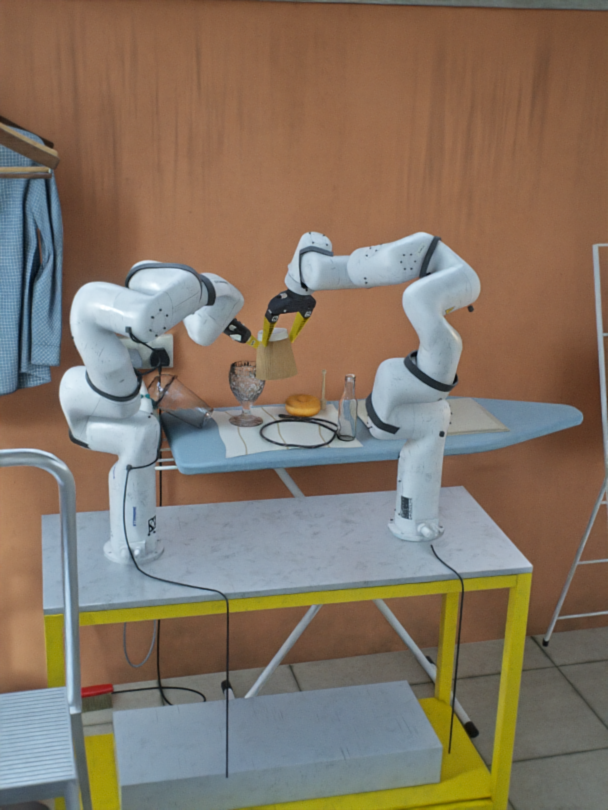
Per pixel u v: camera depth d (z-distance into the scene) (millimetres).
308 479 3242
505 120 3027
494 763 2542
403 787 2580
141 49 2736
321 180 2956
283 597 2255
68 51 2696
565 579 3591
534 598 3585
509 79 2991
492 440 2836
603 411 3125
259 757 2508
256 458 2680
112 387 2135
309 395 2989
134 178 2835
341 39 2847
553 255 3197
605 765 3024
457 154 3025
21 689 3240
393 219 3042
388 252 2261
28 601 3152
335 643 3455
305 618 3106
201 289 2169
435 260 2297
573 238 3194
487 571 2340
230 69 2804
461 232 3104
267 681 3352
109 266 2894
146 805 2438
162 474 3124
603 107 3084
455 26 2908
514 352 3270
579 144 3103
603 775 2984
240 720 2634
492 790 2563
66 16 2669
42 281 2655
